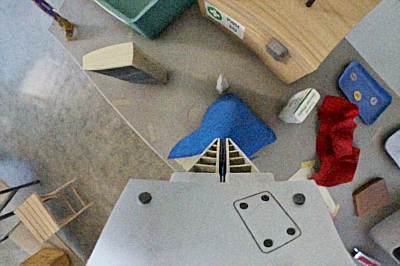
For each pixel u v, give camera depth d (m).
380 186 0.368
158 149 0.434
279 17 0.225
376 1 0.205
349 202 0.401
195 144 0.215
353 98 0.362
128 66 0.244
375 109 0.356
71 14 0.411
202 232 0.059
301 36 0.225
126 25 0.401
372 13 0.403
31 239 1.216
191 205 0.071
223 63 0.394
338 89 0.369
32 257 1.132
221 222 0.063
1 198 1.185
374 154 0.376
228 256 0.050
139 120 0.430
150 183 0.083
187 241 0.056
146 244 0.055
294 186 0.075
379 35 0.426
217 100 0.338
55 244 1.191
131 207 0.070
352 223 0.407
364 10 0.207
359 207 0.382
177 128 0.423
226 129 0.171
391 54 0.439
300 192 0.072
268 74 0.387
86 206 1.229
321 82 0.373
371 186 0.370
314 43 0.224
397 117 0.356
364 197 0.377
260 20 0.235
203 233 0.059
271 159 0.411
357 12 0.208
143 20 0.304
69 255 1.188
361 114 0.364
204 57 0.396
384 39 0.425
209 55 0.395
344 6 0.209
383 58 0.459
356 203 0.383
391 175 0.377
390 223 0.373
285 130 0.399
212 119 0.229
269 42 0.280
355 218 0.404
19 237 1.226
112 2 0.390
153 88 0.417
